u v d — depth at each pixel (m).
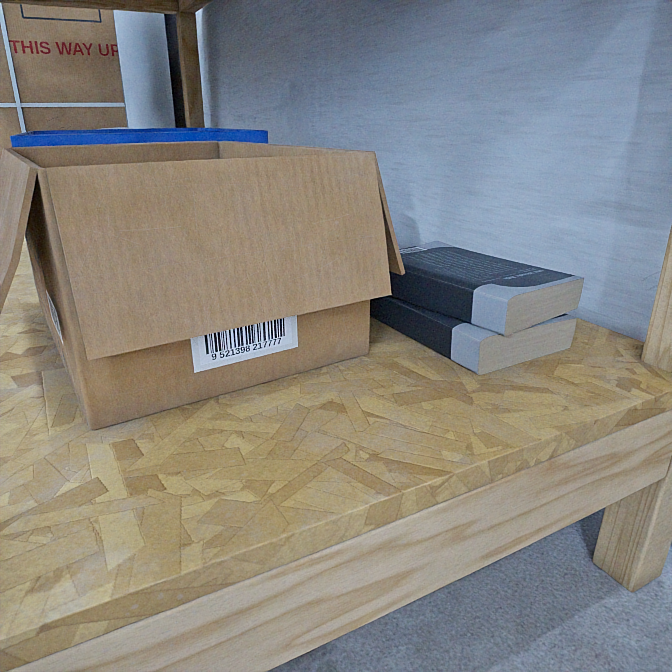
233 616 0.252
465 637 0.439
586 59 0.517
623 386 0.388
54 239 0.289
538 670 0.411
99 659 0.224
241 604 0.252
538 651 0.426
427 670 0.412
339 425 0.341
